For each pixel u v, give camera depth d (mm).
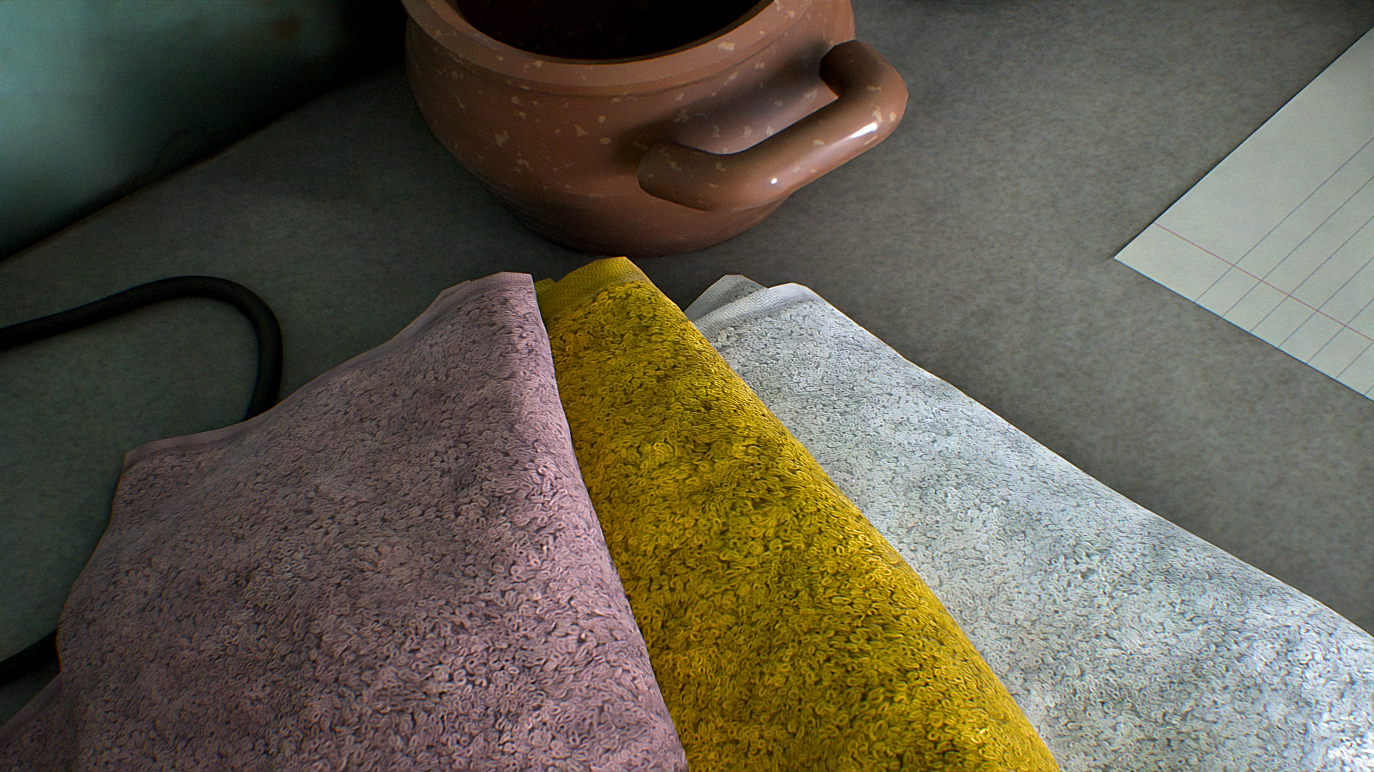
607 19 584
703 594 435
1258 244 551
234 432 513
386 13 603
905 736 400
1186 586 461
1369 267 545
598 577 431
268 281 567
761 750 418
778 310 526
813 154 486
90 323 562
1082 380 534
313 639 433
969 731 400
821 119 489
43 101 555
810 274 557
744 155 486
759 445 454
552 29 580
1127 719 449
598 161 508
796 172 486
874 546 436
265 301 564
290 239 574
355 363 500
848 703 409
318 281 566
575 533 435
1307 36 587
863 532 440
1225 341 537
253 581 450
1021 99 582
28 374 557
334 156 588
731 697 424
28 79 547
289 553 449
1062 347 539
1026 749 403
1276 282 545
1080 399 531
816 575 428
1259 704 446
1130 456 522
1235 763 439
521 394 458
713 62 486
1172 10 595
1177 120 575
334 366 552
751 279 557
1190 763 441
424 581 433
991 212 563
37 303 569
